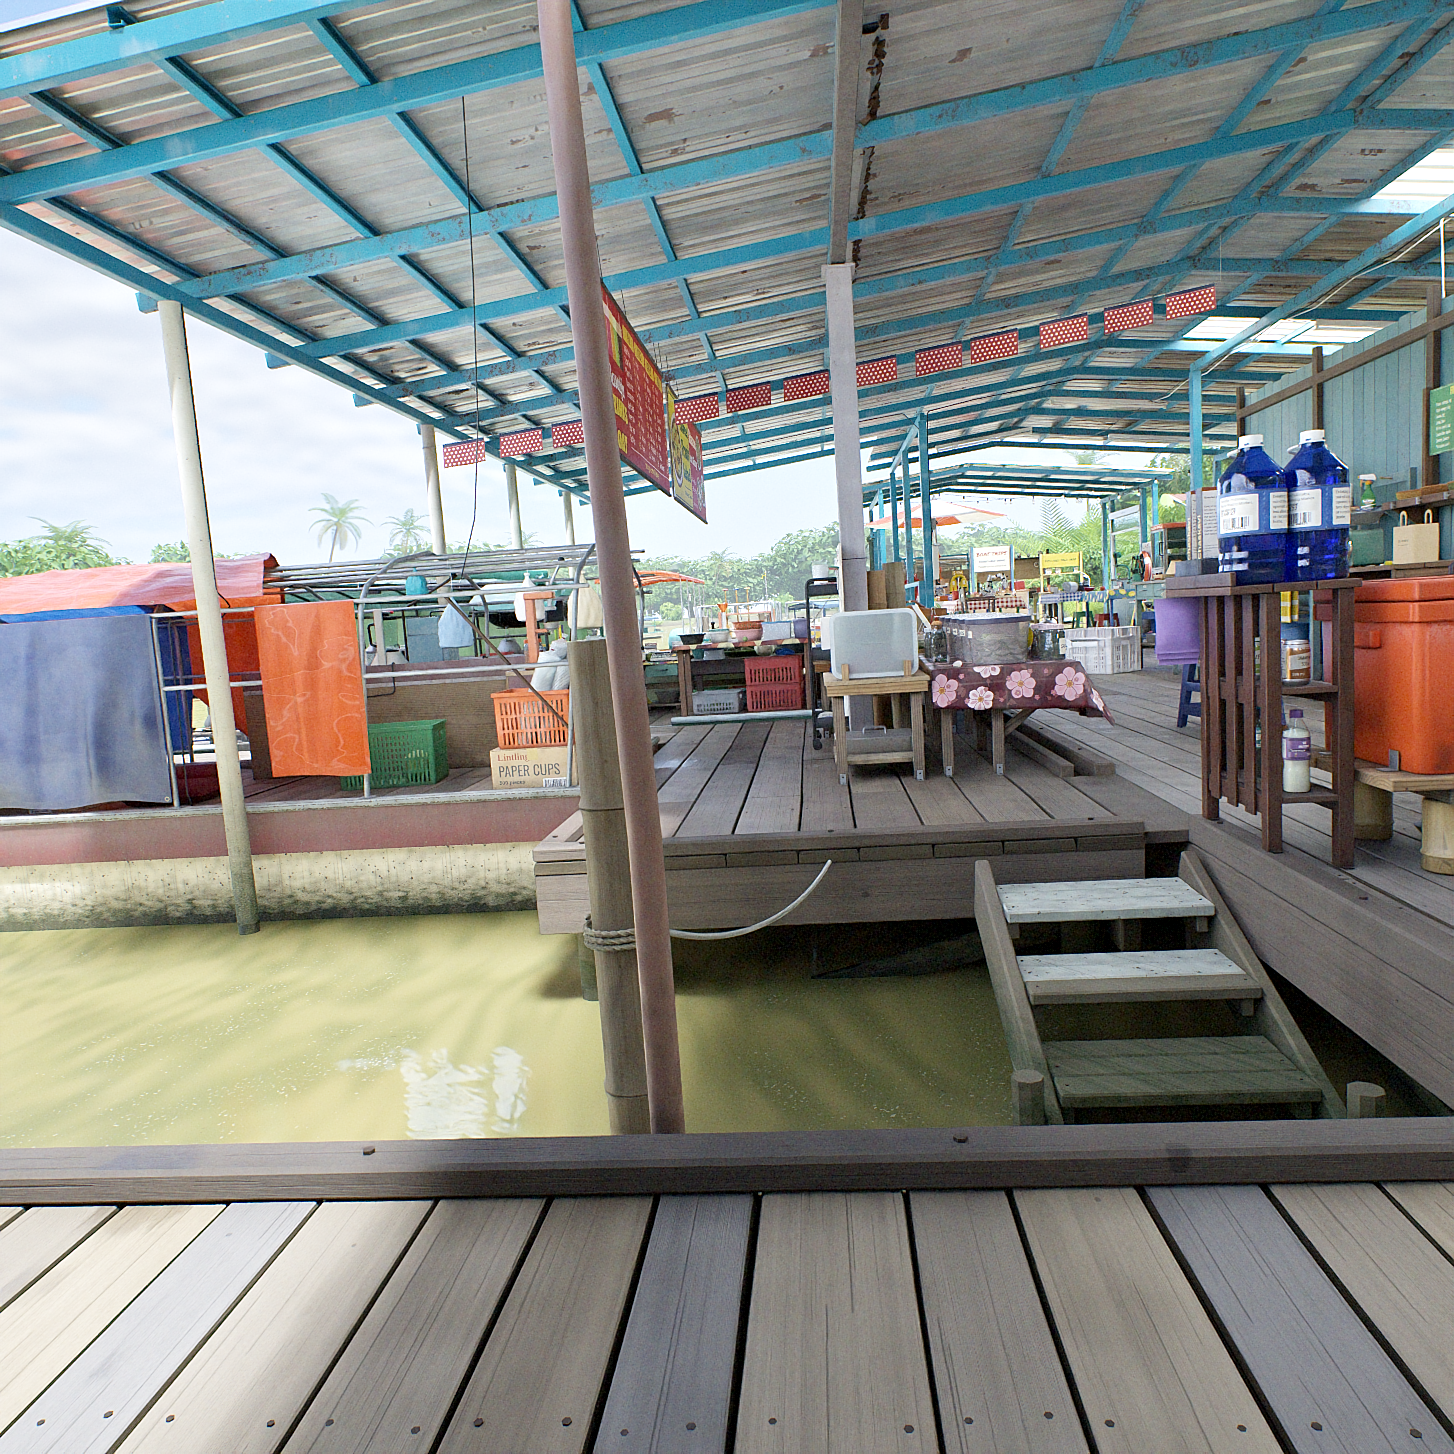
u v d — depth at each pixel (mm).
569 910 3340
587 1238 1279
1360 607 2710
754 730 6692
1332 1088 2292
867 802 3980
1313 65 4536
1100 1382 988
